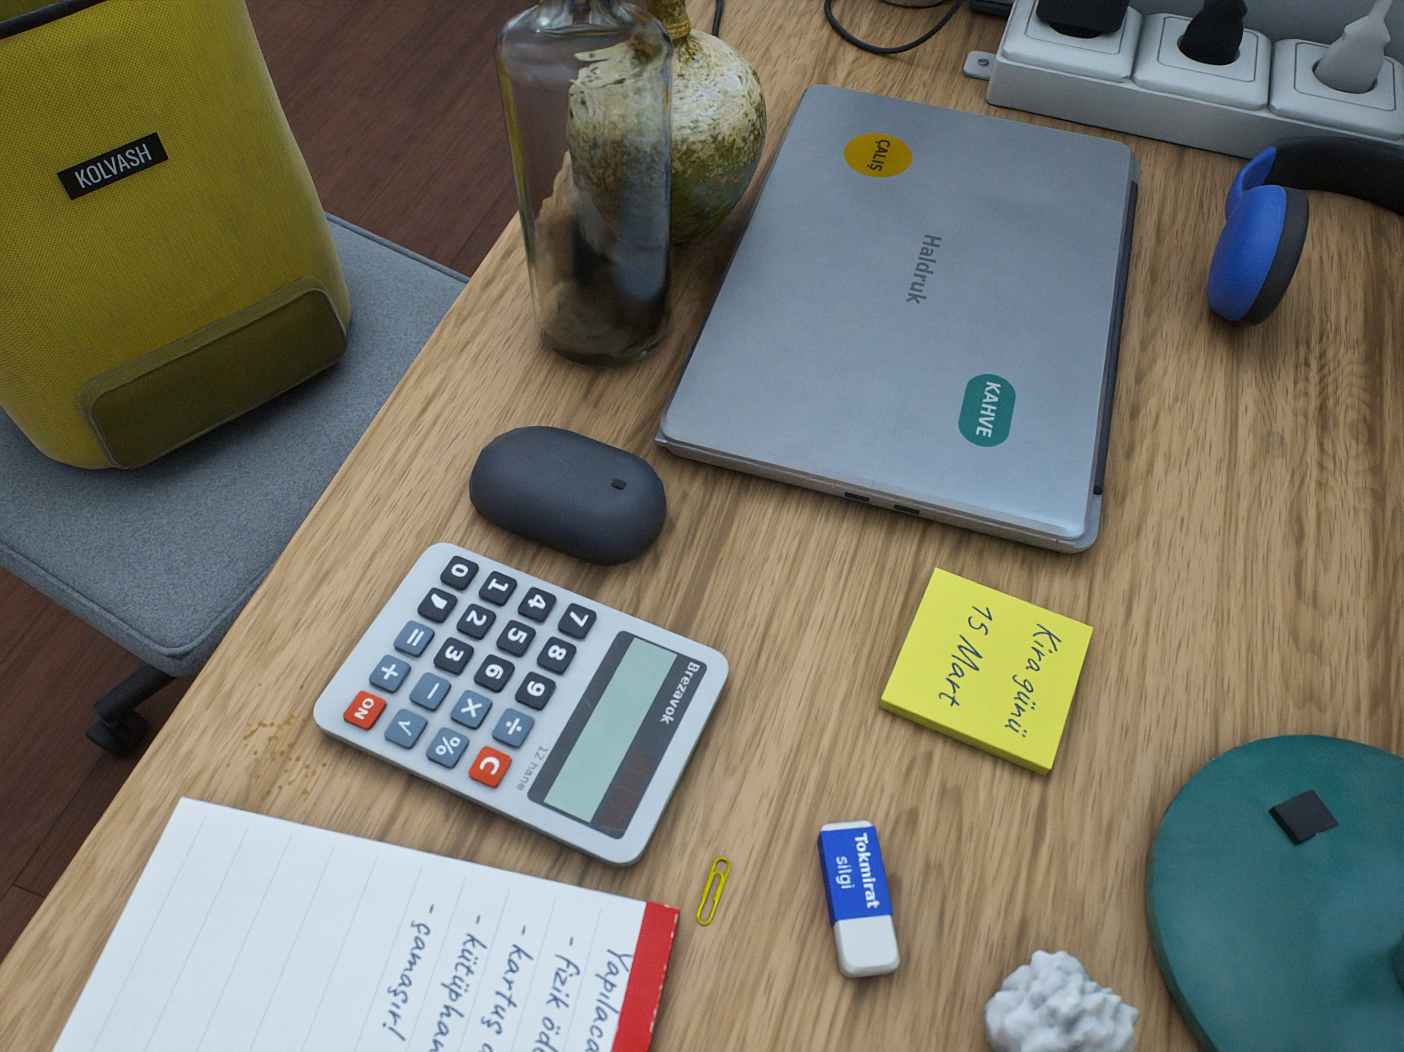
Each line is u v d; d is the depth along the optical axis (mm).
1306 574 526
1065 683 480
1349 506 550
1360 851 421
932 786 461
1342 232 673
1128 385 595
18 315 757
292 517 890
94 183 731
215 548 868
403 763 450
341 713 461
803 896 433
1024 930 427
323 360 933
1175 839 431
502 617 490
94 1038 391
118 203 752
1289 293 640
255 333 870
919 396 558
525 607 489
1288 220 567
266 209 834
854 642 500
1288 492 554
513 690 469
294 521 890
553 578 517
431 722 460
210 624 843
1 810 1214
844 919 416
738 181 599
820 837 436
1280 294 574
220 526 881
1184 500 550
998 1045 389
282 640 496
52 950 416
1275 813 428
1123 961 421
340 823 447
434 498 543
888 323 589
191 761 462
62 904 426
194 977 403
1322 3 721
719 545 530
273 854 430
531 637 481
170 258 801
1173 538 537
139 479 909
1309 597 518
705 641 499
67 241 745
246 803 451
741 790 458
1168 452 568
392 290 1034
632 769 449
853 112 699
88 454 875
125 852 439
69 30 666
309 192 876
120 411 832
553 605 493
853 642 500
